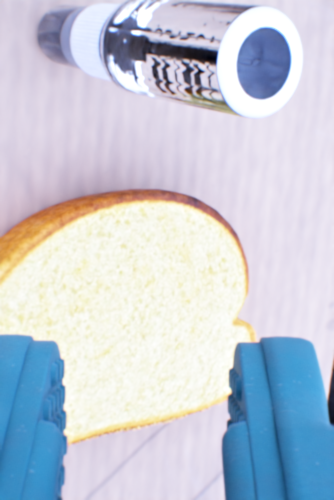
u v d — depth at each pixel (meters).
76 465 0.424
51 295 0.368
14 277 0.358
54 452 0.118
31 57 0.372
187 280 0.400
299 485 0.110
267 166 0.443
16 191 0.380
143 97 0.402
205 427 0.458
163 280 0.394
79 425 0.387
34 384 0.129
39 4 0.369
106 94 0.392
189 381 0.412
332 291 0.478
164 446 0.448
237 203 0.440
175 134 0.414
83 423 0.388
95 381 0.387
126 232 0.379
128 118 0.400
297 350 0.136
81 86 0.386
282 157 0.446
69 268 0.369
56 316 0.371
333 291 0.479
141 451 0.441
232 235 0.407
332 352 0.488
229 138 0.429
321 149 0.456
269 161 0.443
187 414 0.416
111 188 0.403
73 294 0.373
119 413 0.396
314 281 0.471
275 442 0.118
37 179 0.384
